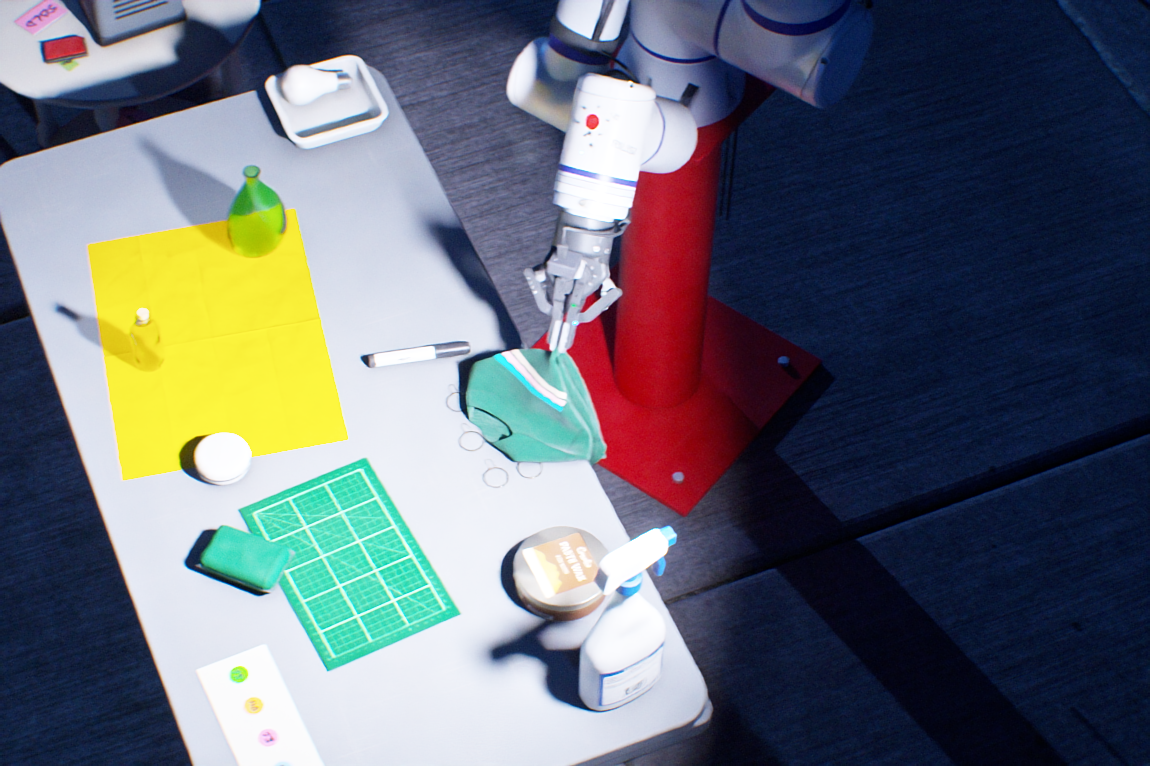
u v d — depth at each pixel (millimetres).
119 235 3221
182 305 3142
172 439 2997
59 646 3666
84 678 3630
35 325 3117
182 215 3248
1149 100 4543
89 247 3205
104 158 3315
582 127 2886
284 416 3026
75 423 3009
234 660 2787
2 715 3581
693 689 2782
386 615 2834
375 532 2912
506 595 2860
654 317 3812
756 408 3998
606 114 2873
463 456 2994
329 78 3376
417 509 2939
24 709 3590
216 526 2913
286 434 3008
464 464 2986
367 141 3349
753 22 3187
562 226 2917
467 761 2711
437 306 3153
